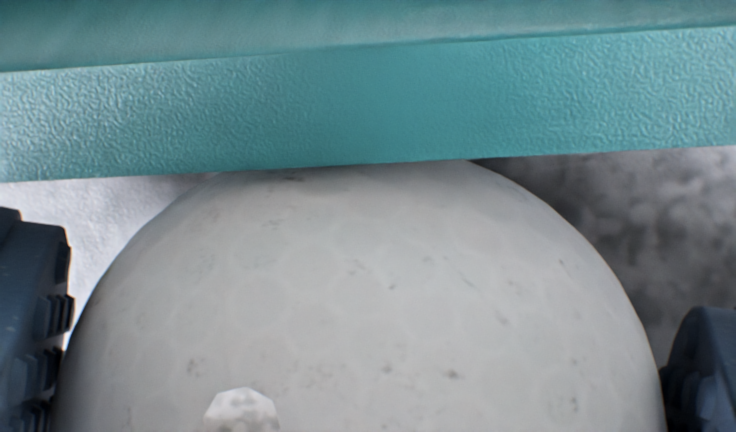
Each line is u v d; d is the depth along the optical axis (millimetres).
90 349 117
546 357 111
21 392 111
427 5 115
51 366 124
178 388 110
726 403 116
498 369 109
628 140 110
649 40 108
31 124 116
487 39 110
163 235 119
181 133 115
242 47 113
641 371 118
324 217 113
